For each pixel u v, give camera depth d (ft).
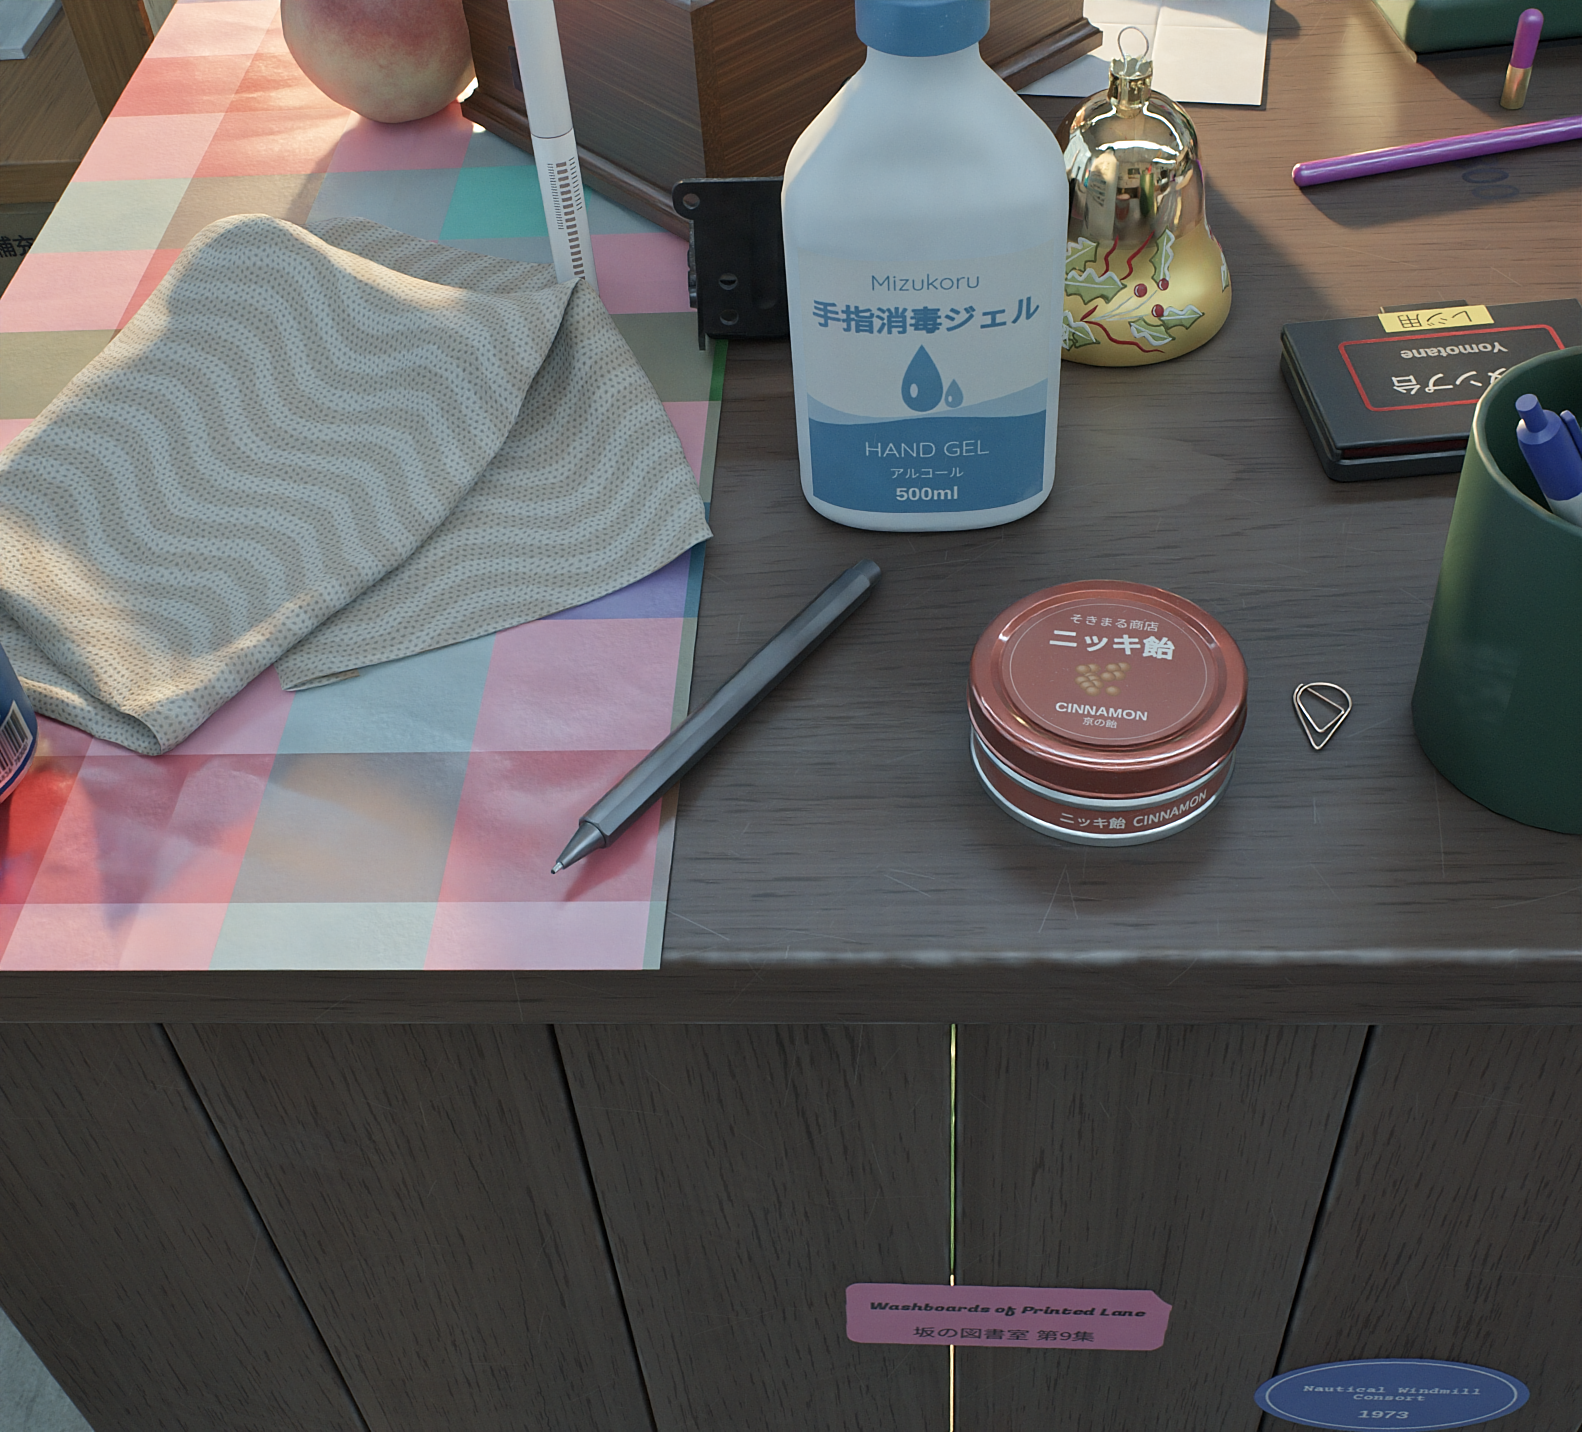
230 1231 1.990
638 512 1.894
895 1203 1.882
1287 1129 1.751
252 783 1.685
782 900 1.557
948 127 1.582
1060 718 1.548
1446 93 2.407
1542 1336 2.015
